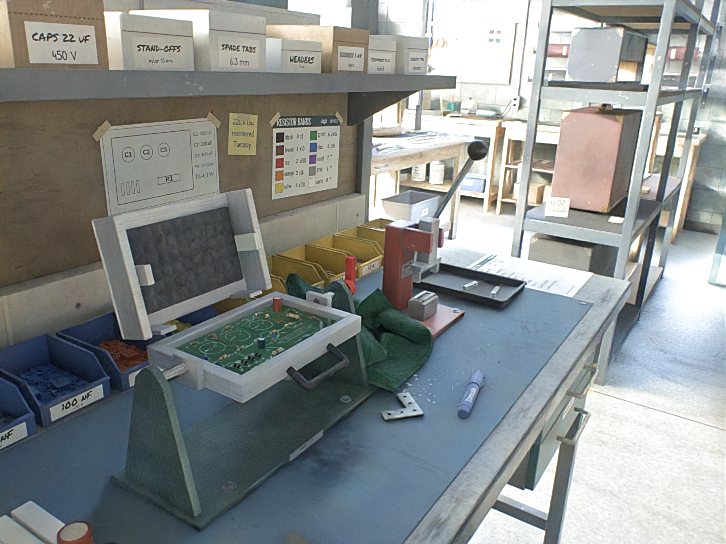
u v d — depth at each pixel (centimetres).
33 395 81.4
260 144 142.7
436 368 102.3
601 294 140.8
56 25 72.1
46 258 103.7
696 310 381.6
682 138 504.8
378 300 115.4
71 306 105.5
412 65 146.3
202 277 84.9
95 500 68.8
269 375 68.9
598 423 253.8
